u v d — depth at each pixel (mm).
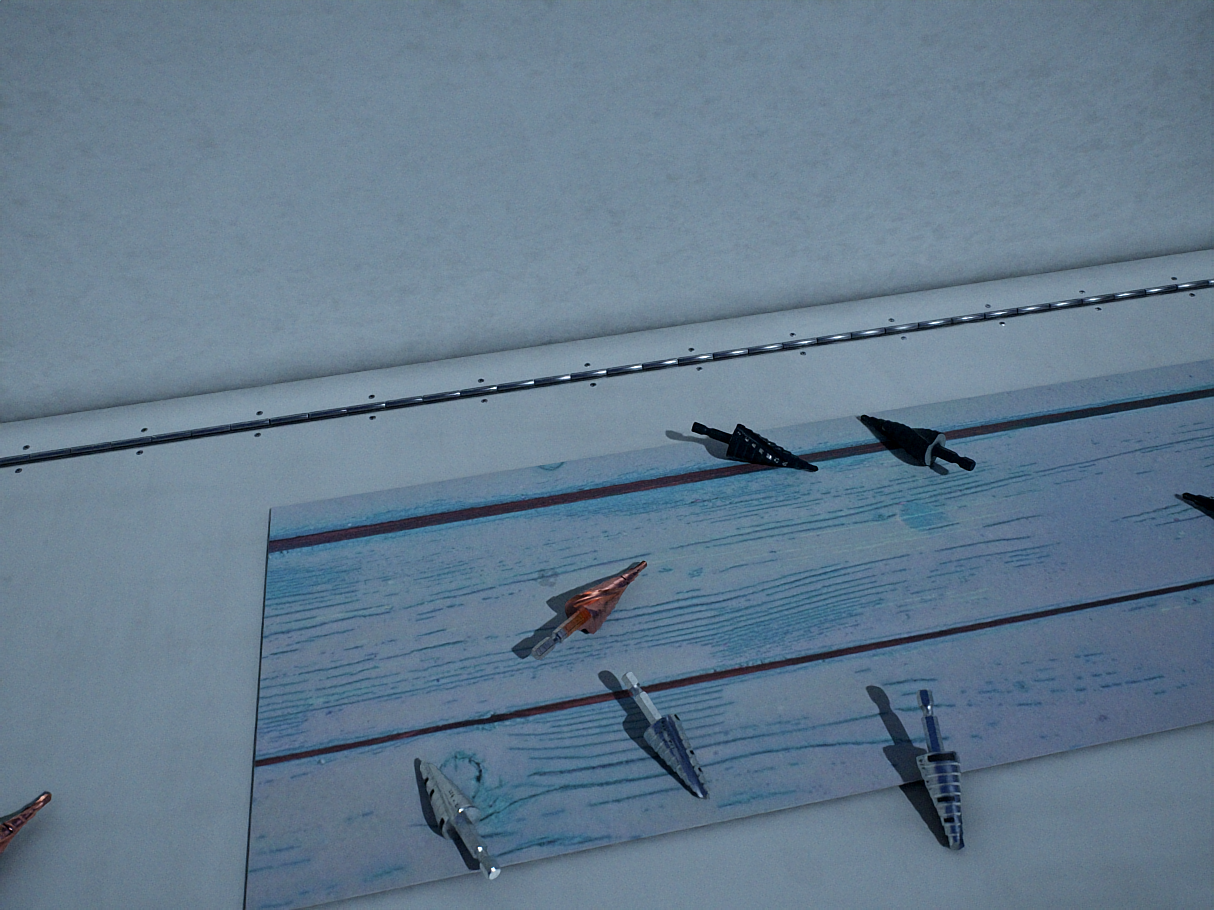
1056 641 508
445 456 627
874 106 631
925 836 441
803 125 631
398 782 464
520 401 663
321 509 591
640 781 460
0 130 539
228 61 537
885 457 608
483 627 526
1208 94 674
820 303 735
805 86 613
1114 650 503
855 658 505
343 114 569
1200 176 722
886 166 664
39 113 537
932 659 503
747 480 598
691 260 686
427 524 580
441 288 662
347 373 691
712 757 468
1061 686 489
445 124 585
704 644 514
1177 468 594
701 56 587
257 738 482
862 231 697
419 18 541
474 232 638
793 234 688
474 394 670
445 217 627
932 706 461
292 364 681
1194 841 436
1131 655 501
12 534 590
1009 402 641
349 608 538
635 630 521
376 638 523
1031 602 527
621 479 602
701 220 665
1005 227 719
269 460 629
